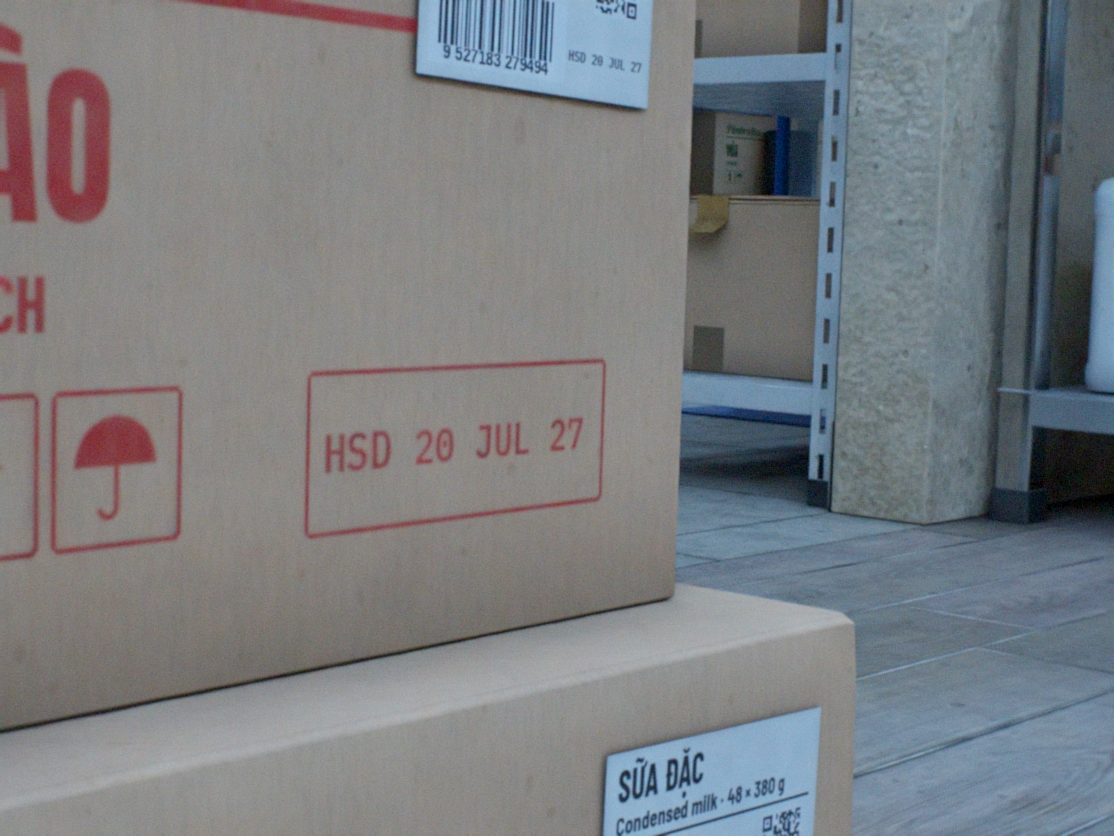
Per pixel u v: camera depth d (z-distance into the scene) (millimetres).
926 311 2017
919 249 2019
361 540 516
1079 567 1795
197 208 465
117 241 448
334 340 503
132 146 449
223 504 479
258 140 478
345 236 503
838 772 608
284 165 485
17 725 438
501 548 559
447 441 538
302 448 497
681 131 608
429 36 518
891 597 1613
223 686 485
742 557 1794
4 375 428
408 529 529
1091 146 2234
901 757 1107
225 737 439
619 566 602
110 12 441
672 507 621
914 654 1391
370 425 515
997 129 2074
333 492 507
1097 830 976
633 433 602
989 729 1178
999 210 2091
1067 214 2205
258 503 487
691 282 2385
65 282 438
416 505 531
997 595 1636
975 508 2106
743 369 2335
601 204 581
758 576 1695
